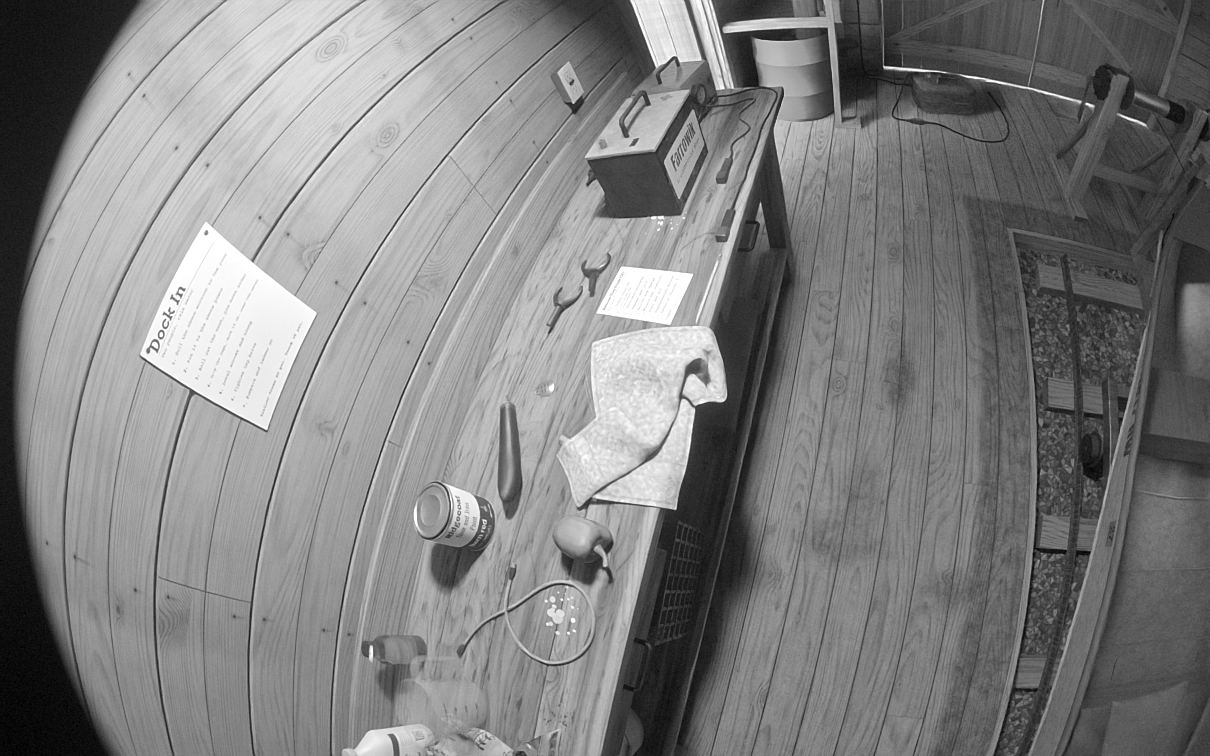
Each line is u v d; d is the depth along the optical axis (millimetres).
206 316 308
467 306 837
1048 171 1944
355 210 548
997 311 1674
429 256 744
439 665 650
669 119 828
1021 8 1728
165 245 205
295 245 449
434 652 663
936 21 2098
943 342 1671
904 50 2414
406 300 711
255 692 325
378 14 406
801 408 1686
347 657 562
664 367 760
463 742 570
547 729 575
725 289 892
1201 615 927
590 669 611
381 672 609
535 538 723
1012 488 1389
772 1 2252
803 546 1479
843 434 1611
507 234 910
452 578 723
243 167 304
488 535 727
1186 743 596
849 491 1526
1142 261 1480
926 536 1400
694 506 1390
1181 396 964
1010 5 1747
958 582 1310
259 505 424
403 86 544
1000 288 1713
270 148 339
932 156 2124
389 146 572
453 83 655
